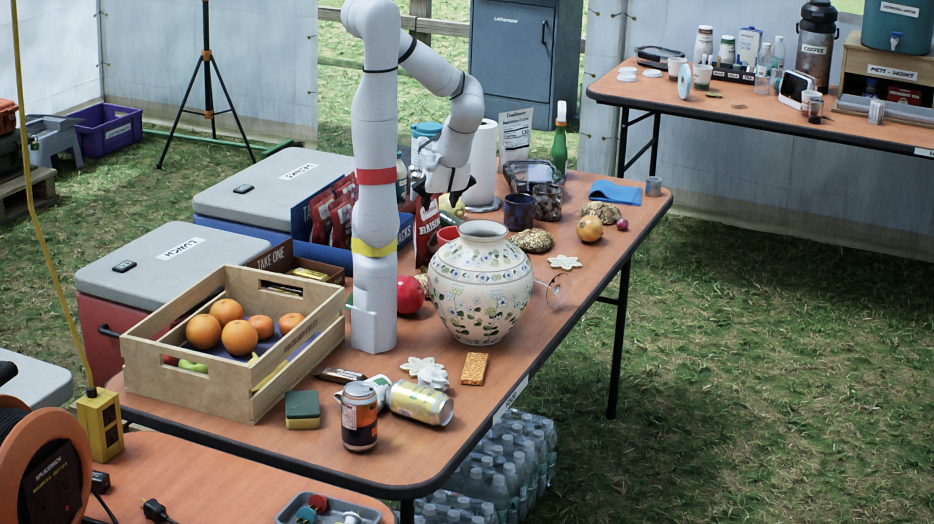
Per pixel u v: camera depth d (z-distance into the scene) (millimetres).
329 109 6823
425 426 2242
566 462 3452
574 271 2947
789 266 4905
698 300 4589
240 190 3481
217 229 3297
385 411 2287
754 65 4904
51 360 3918
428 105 6969
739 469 3481
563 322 2679
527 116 3611
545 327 2652
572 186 3528
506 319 2498
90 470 1803
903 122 4366
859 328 4404
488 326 2494
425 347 2541
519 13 6387
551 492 3346
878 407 3821
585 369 4037
